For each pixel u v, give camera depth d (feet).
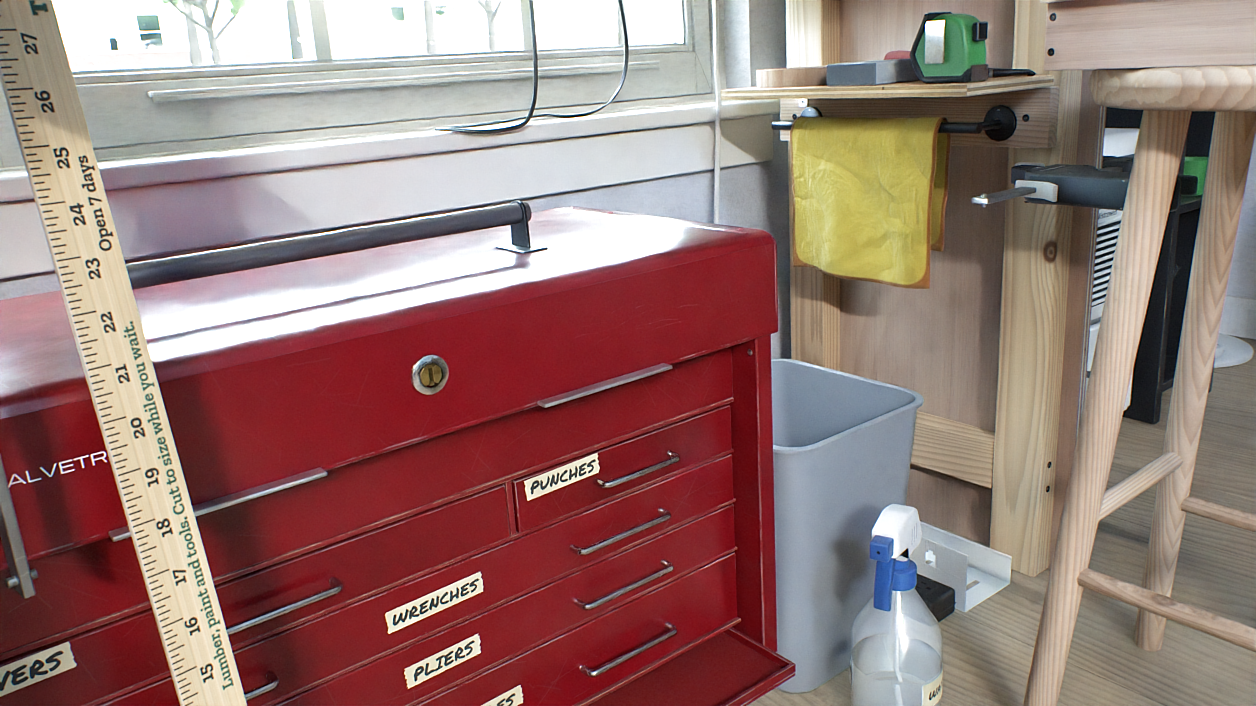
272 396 1.885
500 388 2.214
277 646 2.112
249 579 2.045
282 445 1.915
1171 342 5.948
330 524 2.139
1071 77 3.440
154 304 2.242
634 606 2.779
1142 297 2.564
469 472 2.343
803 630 3.236
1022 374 3.801
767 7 4.579
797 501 3.056
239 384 1.840
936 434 4.188
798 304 4.649
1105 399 2.651
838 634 3.354
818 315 4.565
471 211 2.526
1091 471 2.714
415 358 2.064
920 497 4.490
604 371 2.398
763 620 3.009
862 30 4.174
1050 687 2.919
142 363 1.509
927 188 3.598
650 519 2.756
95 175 1.470
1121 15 2.315
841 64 3.535
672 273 2.480
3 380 1.706
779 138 4.789
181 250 3.105
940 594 3.698
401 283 2.306
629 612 2.770
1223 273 2.889
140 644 1.928
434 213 3.690
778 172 4.828
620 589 2.667
